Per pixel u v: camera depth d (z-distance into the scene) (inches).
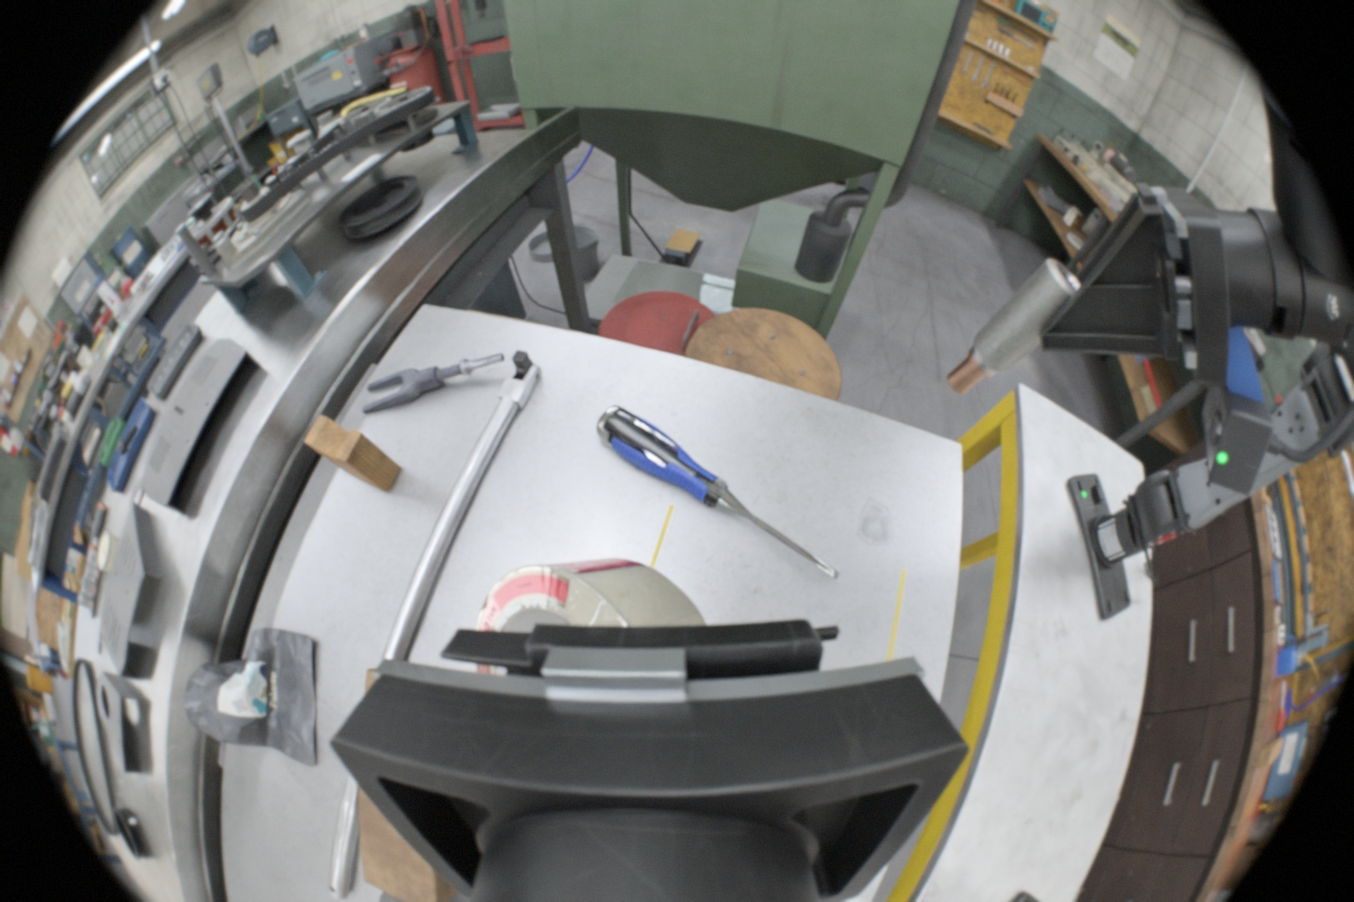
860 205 33.25
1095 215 56.07
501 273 50.78
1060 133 55.14
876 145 24.61
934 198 89.36
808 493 14.51
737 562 13.41
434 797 2.31
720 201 40.96
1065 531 14.12
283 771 8.59
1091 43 26.77
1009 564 14.43
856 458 15.17
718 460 14.93
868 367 59.76
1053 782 9.32
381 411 15.42
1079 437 16.42
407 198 20.25
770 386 16.39
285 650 10.61
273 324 17.57
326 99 71.93
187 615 8.38
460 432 15.09
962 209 88.92
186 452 12.02
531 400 15.77
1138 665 11.00
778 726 2.12
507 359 16.62
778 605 12.83
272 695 9.76
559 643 2.67
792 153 28.93
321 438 11.82
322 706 10.19
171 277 28.37
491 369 16.39
